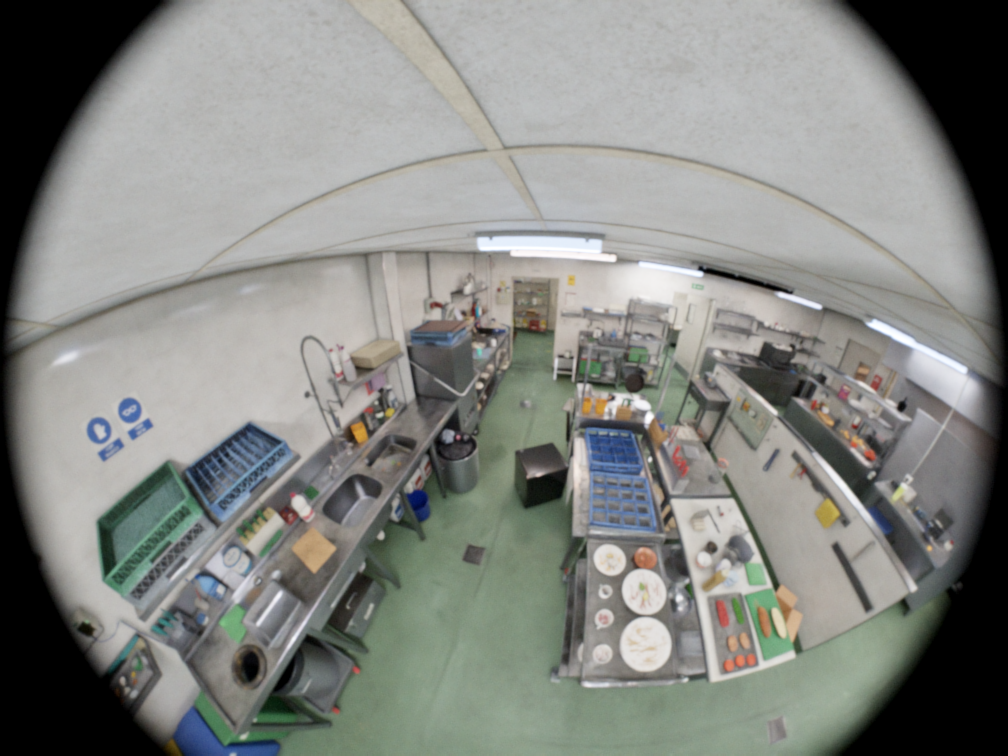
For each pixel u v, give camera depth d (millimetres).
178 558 328
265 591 698
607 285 4443
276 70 51
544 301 7858
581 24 56
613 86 107
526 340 7463
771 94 50
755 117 78
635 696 782
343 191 309
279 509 1203
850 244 167
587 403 2458
